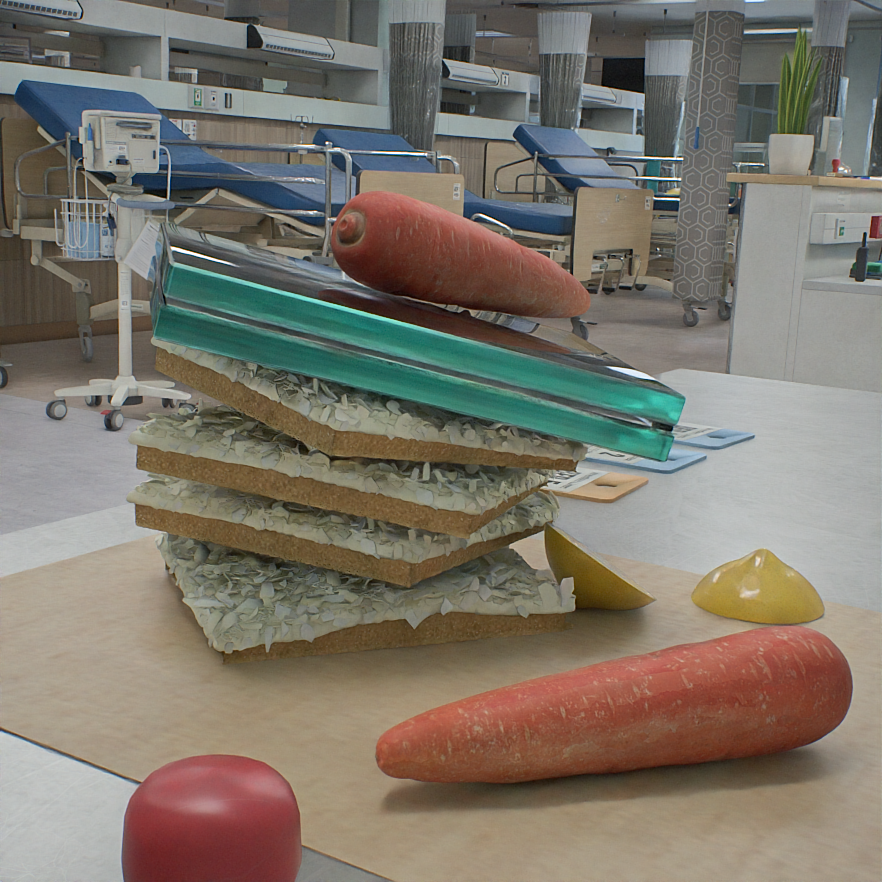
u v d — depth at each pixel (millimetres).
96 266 7773
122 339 5343
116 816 368
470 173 11028
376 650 501
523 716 382
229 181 6135
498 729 379
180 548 559
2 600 538
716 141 8163
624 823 375
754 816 383
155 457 515
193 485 562
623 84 15793
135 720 429
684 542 674
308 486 496
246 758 242
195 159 6967
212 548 562
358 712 443
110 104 7051
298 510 518
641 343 8680
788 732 408
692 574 617
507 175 10713
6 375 5913
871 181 4860
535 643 516
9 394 5807
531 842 362
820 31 12284
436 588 511
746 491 793
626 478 802
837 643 532
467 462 495
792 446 938
